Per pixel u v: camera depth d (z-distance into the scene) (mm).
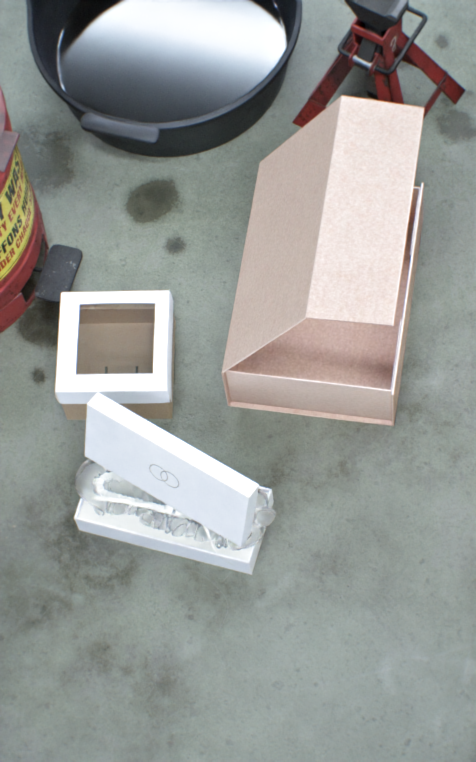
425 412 2851
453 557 2761
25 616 2771
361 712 2683
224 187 3021
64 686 2727
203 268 2968
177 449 2671
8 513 2835
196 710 2700
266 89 2976
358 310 2569
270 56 3083
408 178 2641
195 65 3086
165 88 3073
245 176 3026
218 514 2701
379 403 2797
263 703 2698
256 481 2827
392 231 2611
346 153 2661
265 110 3055
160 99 3066
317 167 2694
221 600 2761
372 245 2605
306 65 3098
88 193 3034
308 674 2709
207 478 2659
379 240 2607
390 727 2671
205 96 3062
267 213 2808
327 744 2668
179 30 3114
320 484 2819
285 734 2678
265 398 2847
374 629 2728
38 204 3032
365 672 2705
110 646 2745
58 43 3121
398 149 2660
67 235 3007
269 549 2785
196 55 3093
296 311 2601
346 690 2696
